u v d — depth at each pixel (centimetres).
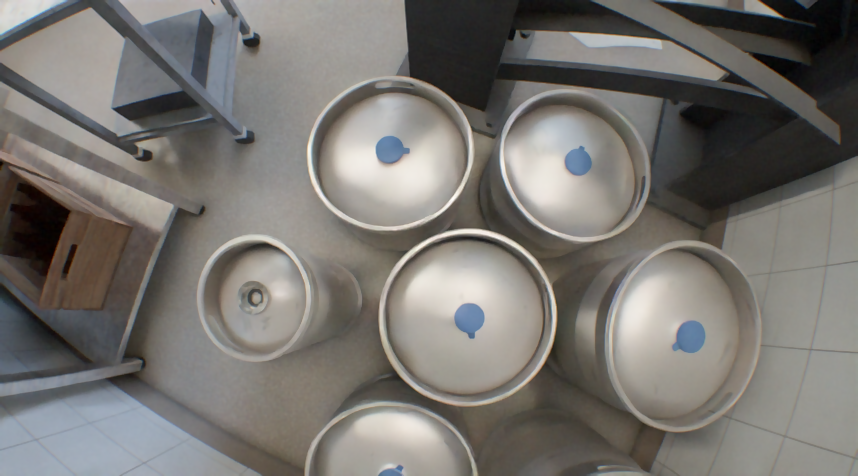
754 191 102.8
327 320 85.0
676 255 81.2
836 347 58.1
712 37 63.8
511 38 137.6
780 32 77.0
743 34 84.3
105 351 105.8
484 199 127.8
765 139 80.4
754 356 72.3
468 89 123.8
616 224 100.8
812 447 53.7
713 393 75.9
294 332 74.9
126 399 103.6
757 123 100.8
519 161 100.5
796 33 73.9
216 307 76.7
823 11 64.0
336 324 97.0
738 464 71.7
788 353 71.7
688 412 76.4
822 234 72.1
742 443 73.8
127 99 104.8
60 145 65.5
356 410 86.9
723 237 115.5
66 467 60.9
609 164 99.8
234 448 111.0
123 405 99.4
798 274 77.0
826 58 71.6
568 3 107.8
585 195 98.2
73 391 89.2
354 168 99.4
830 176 73.1
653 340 76.0
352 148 100.3
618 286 77.8
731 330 76.8
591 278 97.9
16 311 106.2
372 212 98.7
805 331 68.8
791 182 88.4
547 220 98.8
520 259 100.1
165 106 111.3
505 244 97.1
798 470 54.3
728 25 85.6
